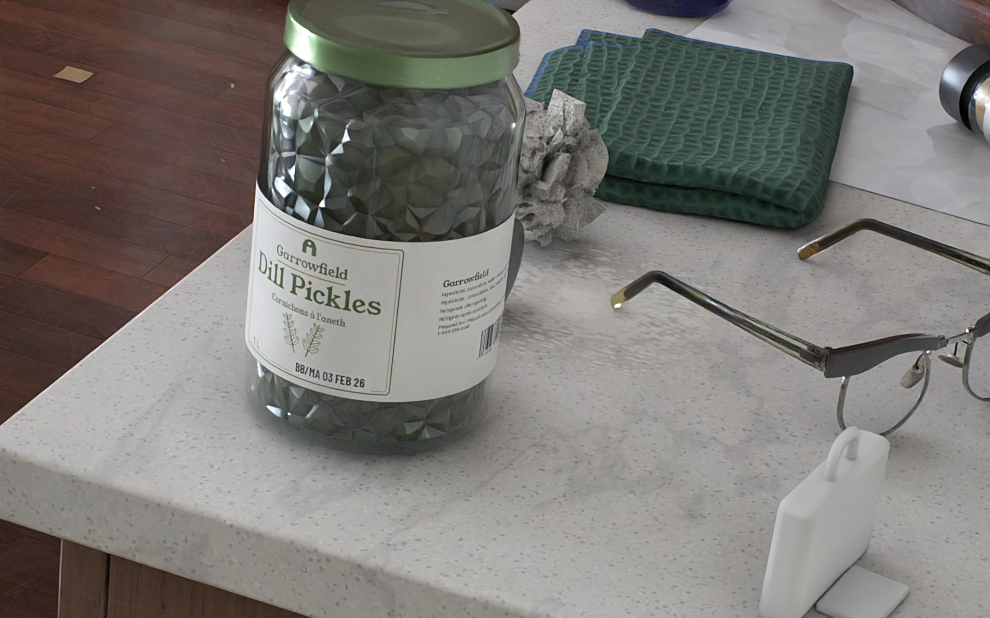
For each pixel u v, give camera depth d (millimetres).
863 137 1242
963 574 879
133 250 3141
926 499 924
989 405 999
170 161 3400
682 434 946
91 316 2969
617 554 864
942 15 1401
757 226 1129
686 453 934
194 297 999
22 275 3042
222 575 864
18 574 2463
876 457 855
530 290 1040
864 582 859
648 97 1203
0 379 2807
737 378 993
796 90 1234
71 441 887
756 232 1123
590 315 1026
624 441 936
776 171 1131
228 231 3224
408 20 871
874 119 1266
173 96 3606
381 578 842
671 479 915
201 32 3849
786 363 1010
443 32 866
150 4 3932
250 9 3966
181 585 888
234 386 937
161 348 957
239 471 883
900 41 1379
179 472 877
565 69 1250
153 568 889
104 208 3241
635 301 1045
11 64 3642
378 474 893
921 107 1290
